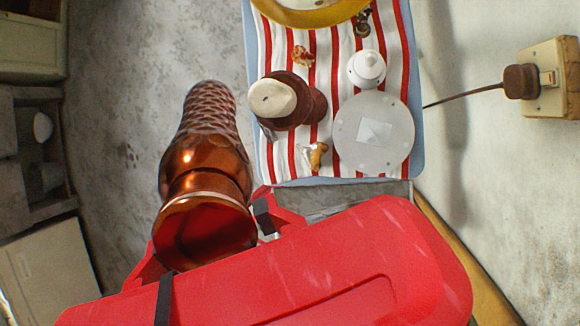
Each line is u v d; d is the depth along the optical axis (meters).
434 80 0.650
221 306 0.095
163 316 0.089
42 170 1.597
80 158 1.831
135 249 1.823
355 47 0.492
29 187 1.773
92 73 1.683
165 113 1.579
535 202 0.264
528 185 0.280
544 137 0.242
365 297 0.086
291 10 0.503
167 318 0.087
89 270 1.879
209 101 0.275
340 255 0.101
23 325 1.176
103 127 1.721
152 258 0.143
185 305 0.099
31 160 1.811
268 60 0.532
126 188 1.747
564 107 0.180
